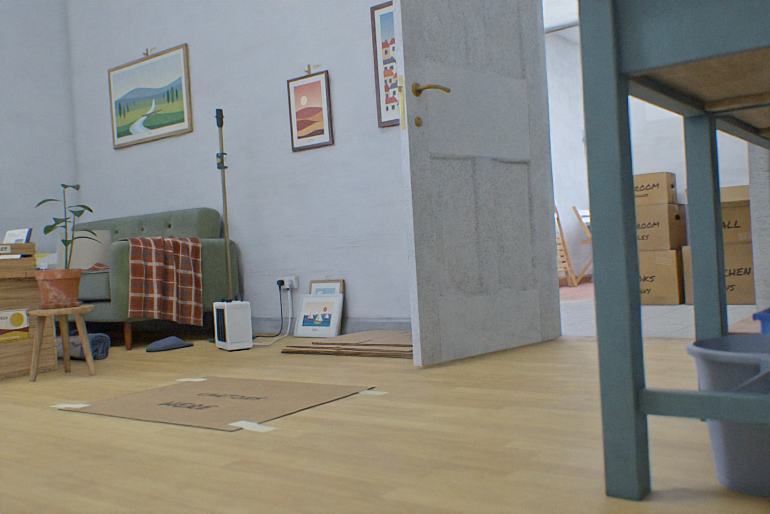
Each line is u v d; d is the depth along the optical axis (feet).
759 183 9.204
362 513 4.082
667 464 4.643
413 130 9.062
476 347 9.698
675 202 16.422
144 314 12.924
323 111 13.423
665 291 15.677
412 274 9.045
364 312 13.117
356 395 7.552
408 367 9.201
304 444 5.678
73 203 18.372
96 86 17.803
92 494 4.720
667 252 15.626
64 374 10.398
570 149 25.999
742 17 3.675
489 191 9.998
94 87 17.855
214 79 15.261
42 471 5.342
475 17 9.938
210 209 14.863
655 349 9.494
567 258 24.208
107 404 7.778
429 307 9.134
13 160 17.243
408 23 9.074
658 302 15.771
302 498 4.398
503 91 10.283
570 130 26.073
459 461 4.977
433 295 9.189
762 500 3.923
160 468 5.238
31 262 10.612
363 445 5.544
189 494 4.603
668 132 16.879
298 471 4.964
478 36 9.965
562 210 25.236
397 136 12.546
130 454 5.684
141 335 15.779
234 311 11.924
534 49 10.808
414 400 7.122
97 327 18.071
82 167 18.292
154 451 5.733
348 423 6.305
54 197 17.990
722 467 4.172
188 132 15.820
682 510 3.847
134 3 16.785
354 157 13.123
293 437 5.922
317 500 4.346
